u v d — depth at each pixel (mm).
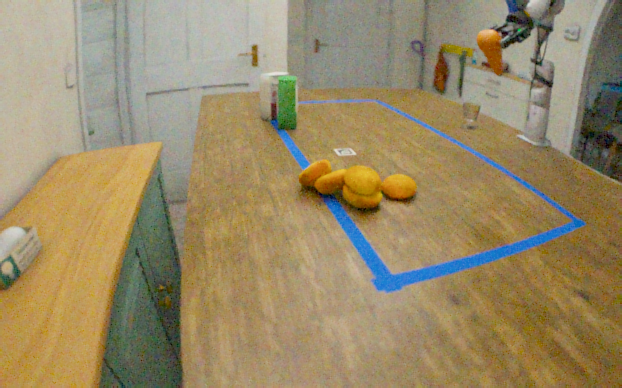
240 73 2135
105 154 924
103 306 387
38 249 462
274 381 313
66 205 630
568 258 477
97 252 495
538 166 891
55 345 301
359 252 522
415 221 607
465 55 3018
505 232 568
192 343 350
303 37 3366
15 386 256
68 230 542
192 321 381
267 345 358
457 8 2969
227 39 2026
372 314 404
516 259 492
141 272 670
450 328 375
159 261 870
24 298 359
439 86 3440
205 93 2143
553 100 2052
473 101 2693
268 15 2118
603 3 1503
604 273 425
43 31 747
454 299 422
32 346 294
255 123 1173
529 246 522
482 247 529
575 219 600
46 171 824
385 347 356
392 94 1767
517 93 2156
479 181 774
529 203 672
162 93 2059
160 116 2121
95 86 1965
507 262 487
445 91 3489
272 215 618
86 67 1878
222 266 483
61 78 909
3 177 584
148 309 666
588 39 1604
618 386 264
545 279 437
